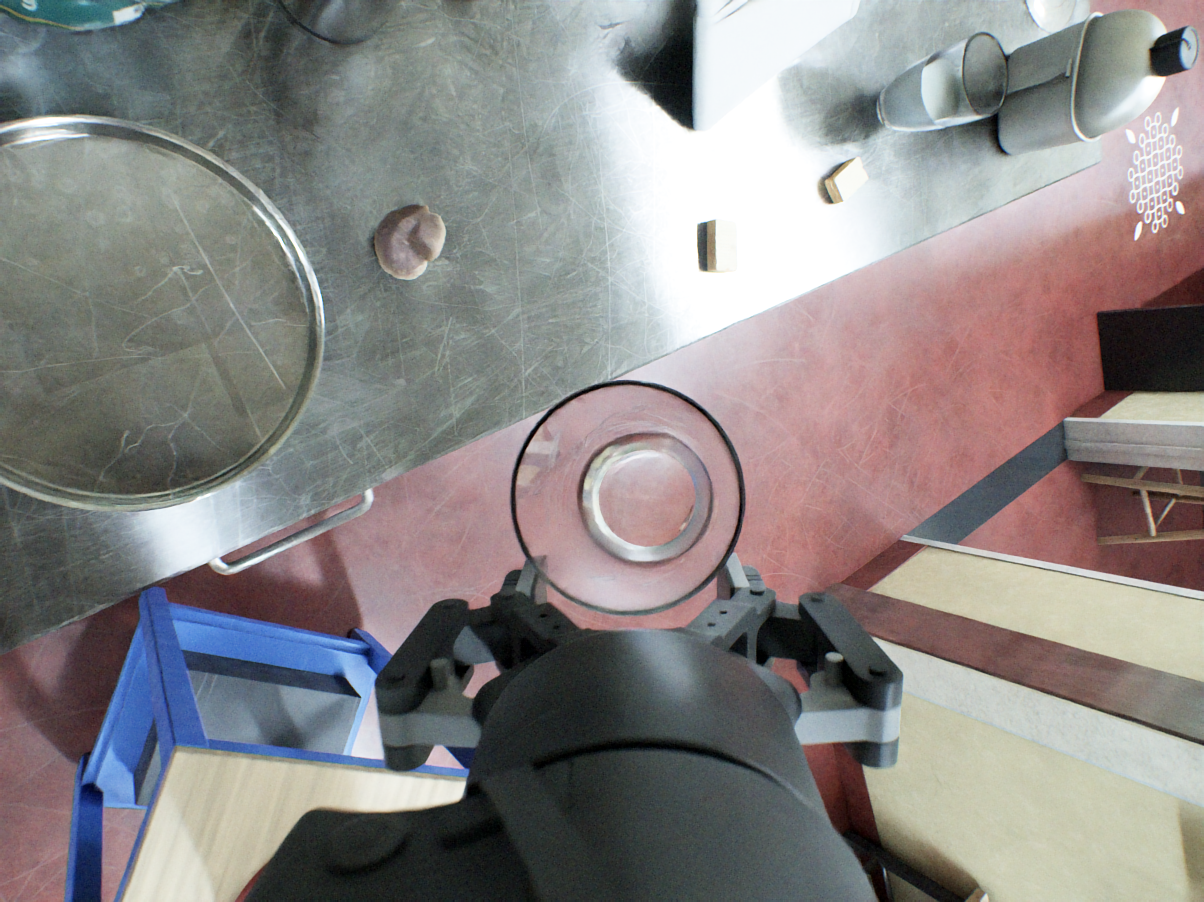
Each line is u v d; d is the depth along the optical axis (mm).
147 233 522
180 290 536
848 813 2359
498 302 665
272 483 583
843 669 207
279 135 560
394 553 1519
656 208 741
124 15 477
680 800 109
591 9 683
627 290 733
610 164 710
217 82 536
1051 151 1084
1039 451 2726
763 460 2018
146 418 533
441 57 617
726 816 107
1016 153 1018
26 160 485
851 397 2174
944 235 2323
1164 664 1560
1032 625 1794
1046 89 950
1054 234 2639
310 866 113
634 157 722
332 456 604
